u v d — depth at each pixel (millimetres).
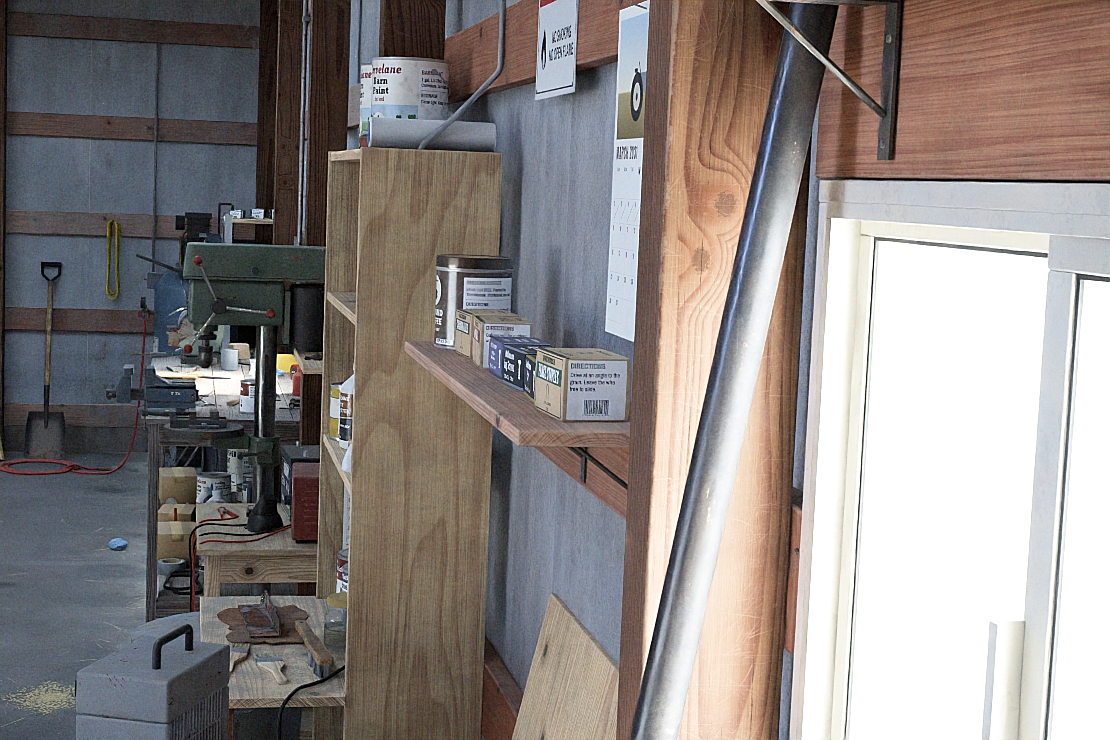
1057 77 1159
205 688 2860
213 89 11087
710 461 1515
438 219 3173
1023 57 1207
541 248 3024
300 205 6367
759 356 1518
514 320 2582
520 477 3172
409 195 3157
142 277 11124
